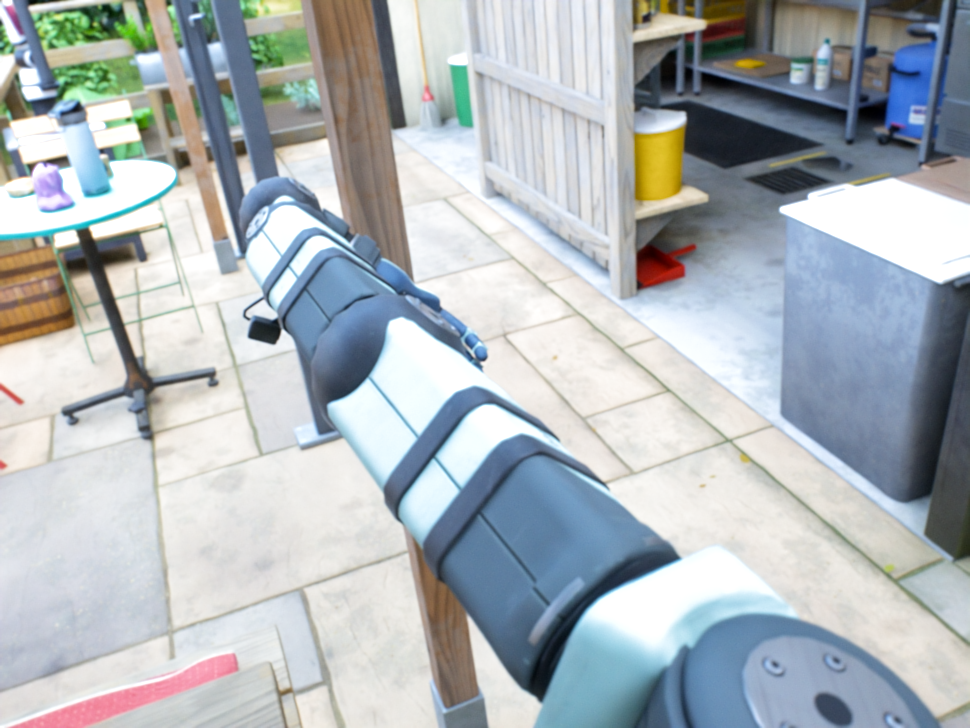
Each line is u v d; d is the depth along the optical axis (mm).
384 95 1003
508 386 2714
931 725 284
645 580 316
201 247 4070
